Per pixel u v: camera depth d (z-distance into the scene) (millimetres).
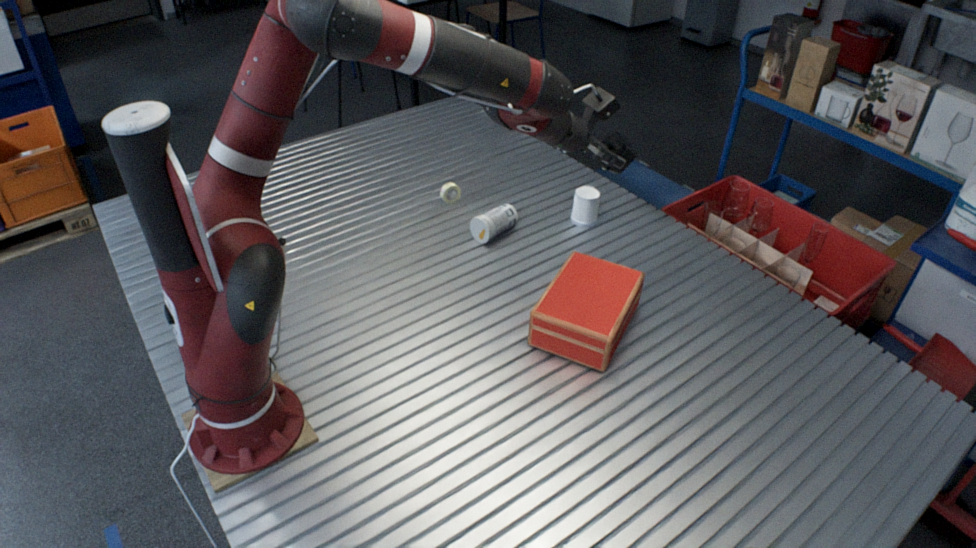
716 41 5094
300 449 1085
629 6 5288
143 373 2266
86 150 3666
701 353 1295
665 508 1004
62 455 1971
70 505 1828
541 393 1196
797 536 958
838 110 2019
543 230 1618
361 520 987
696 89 4407
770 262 1912
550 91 1002
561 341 1238
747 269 1499
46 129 3123
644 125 3916
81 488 1878
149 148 718
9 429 2043
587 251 1550
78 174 3103
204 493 1885
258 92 951
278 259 933
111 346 2372
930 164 1827
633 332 1327
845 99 1984
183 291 851
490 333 1323
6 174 2626
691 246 1570
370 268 1491
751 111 4134
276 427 1075
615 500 1017
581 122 1228
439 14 5746
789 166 3541
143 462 1964
